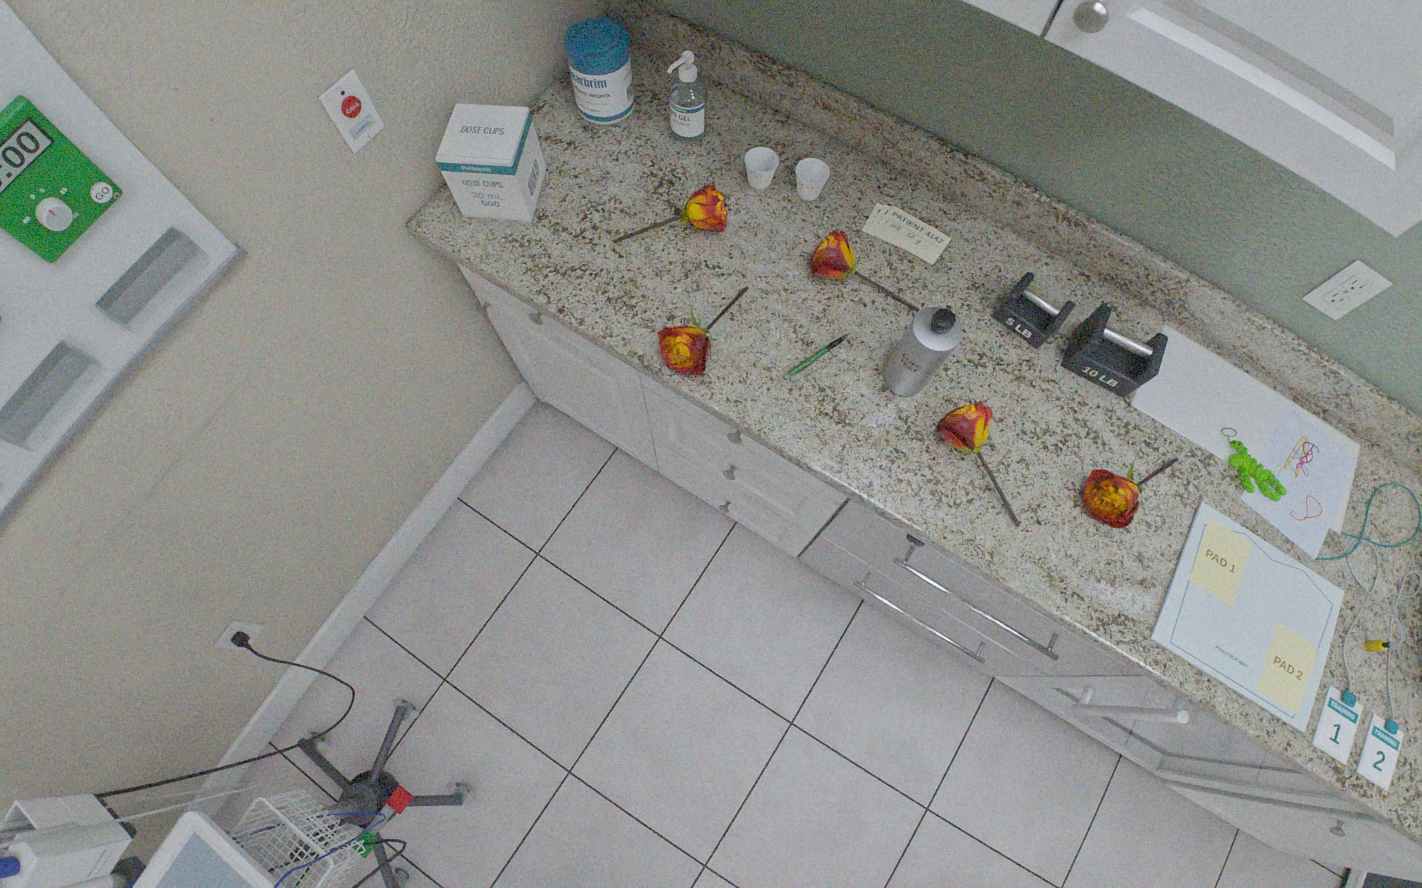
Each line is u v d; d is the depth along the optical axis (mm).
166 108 692
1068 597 955
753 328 1096
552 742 1688
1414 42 402
